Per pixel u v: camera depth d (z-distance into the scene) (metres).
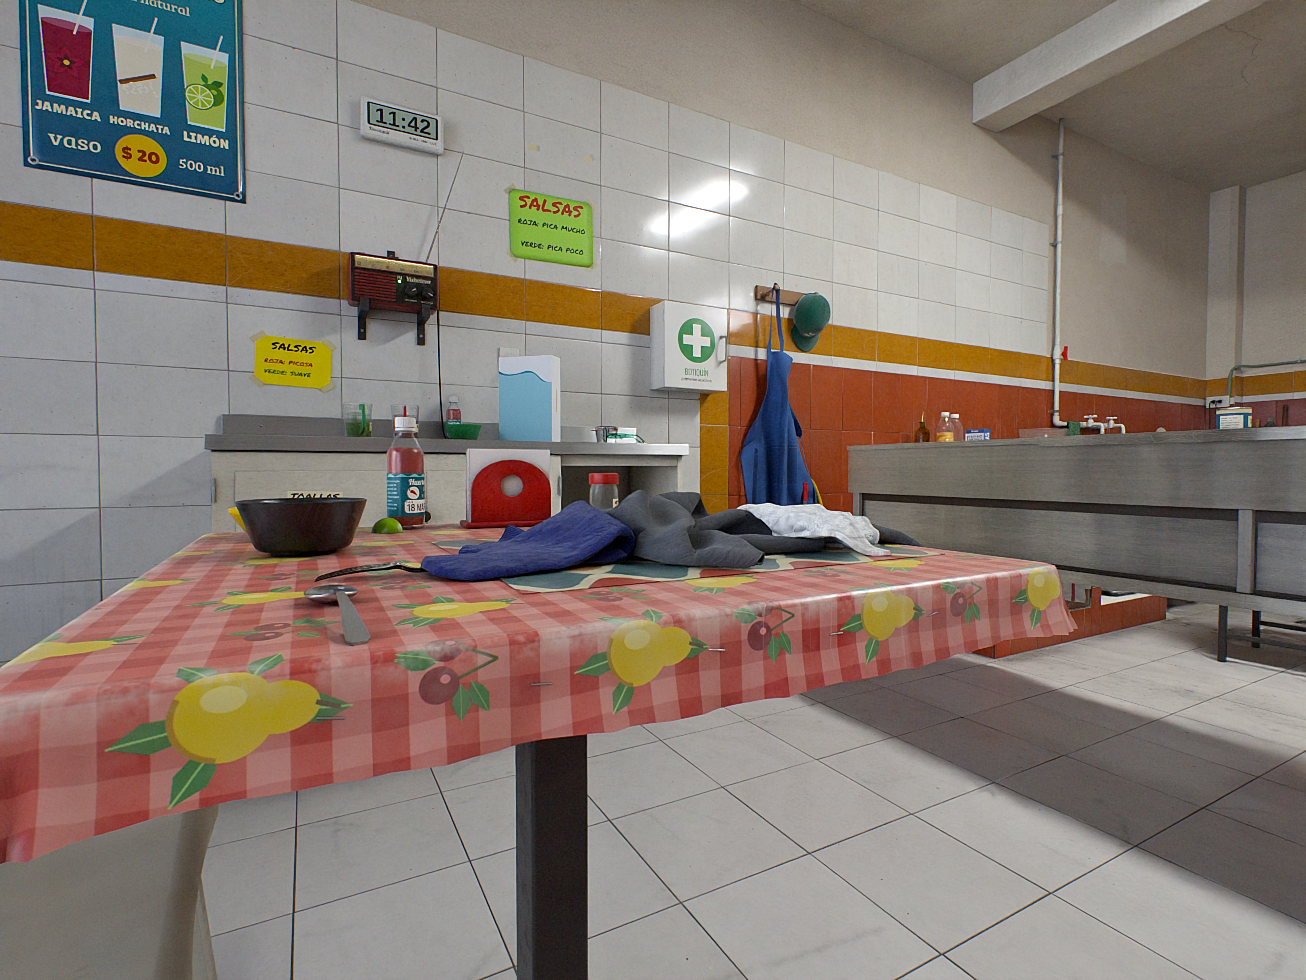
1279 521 1.473
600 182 2.490
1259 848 1.394
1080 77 3.150
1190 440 1.584
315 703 0.274
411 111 2.120
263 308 1.959
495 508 0.905
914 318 3.374
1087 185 4.149
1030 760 1.814
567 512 0.586
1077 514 1.863
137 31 1.793
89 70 1.747
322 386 2.040
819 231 3.038
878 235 3.230
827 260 3.067
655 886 1.266
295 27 1.981
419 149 2.145
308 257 2.014
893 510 2.445
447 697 0.299
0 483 1.684
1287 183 4.679
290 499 0.671
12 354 1.689
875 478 2.468
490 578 0.474
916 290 3.376
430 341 2.198
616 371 2.542
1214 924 1.161
